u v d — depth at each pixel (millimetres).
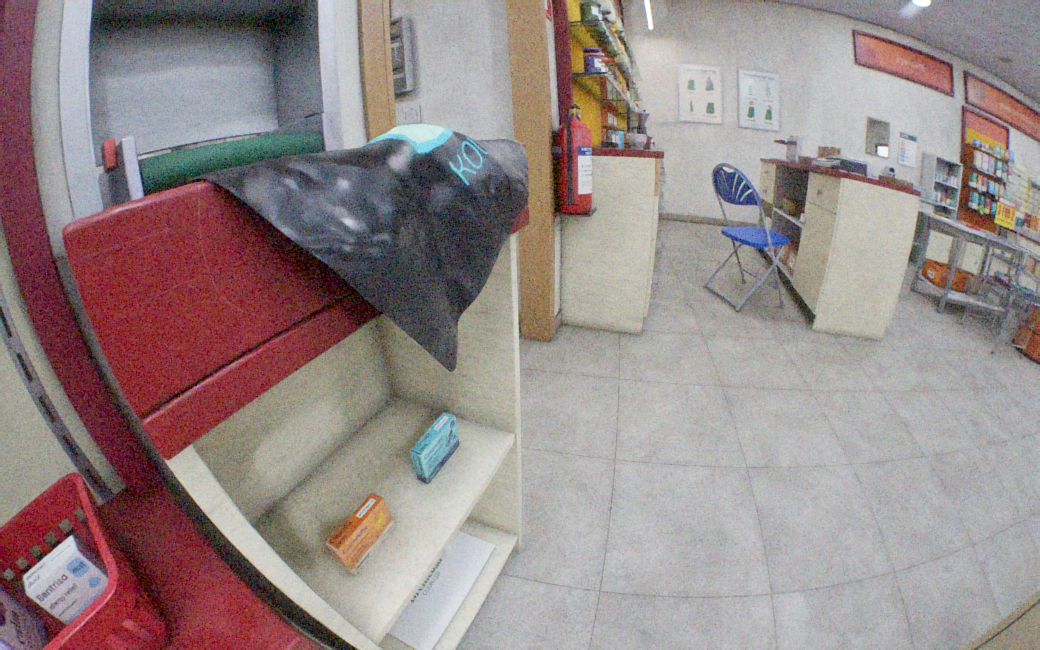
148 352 100
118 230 85
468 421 629
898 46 1779
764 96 3080
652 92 3707
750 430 1048
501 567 671
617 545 767
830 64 2466
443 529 426
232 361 139
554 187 1529
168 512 239
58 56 124
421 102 1617
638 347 1637
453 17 1362
